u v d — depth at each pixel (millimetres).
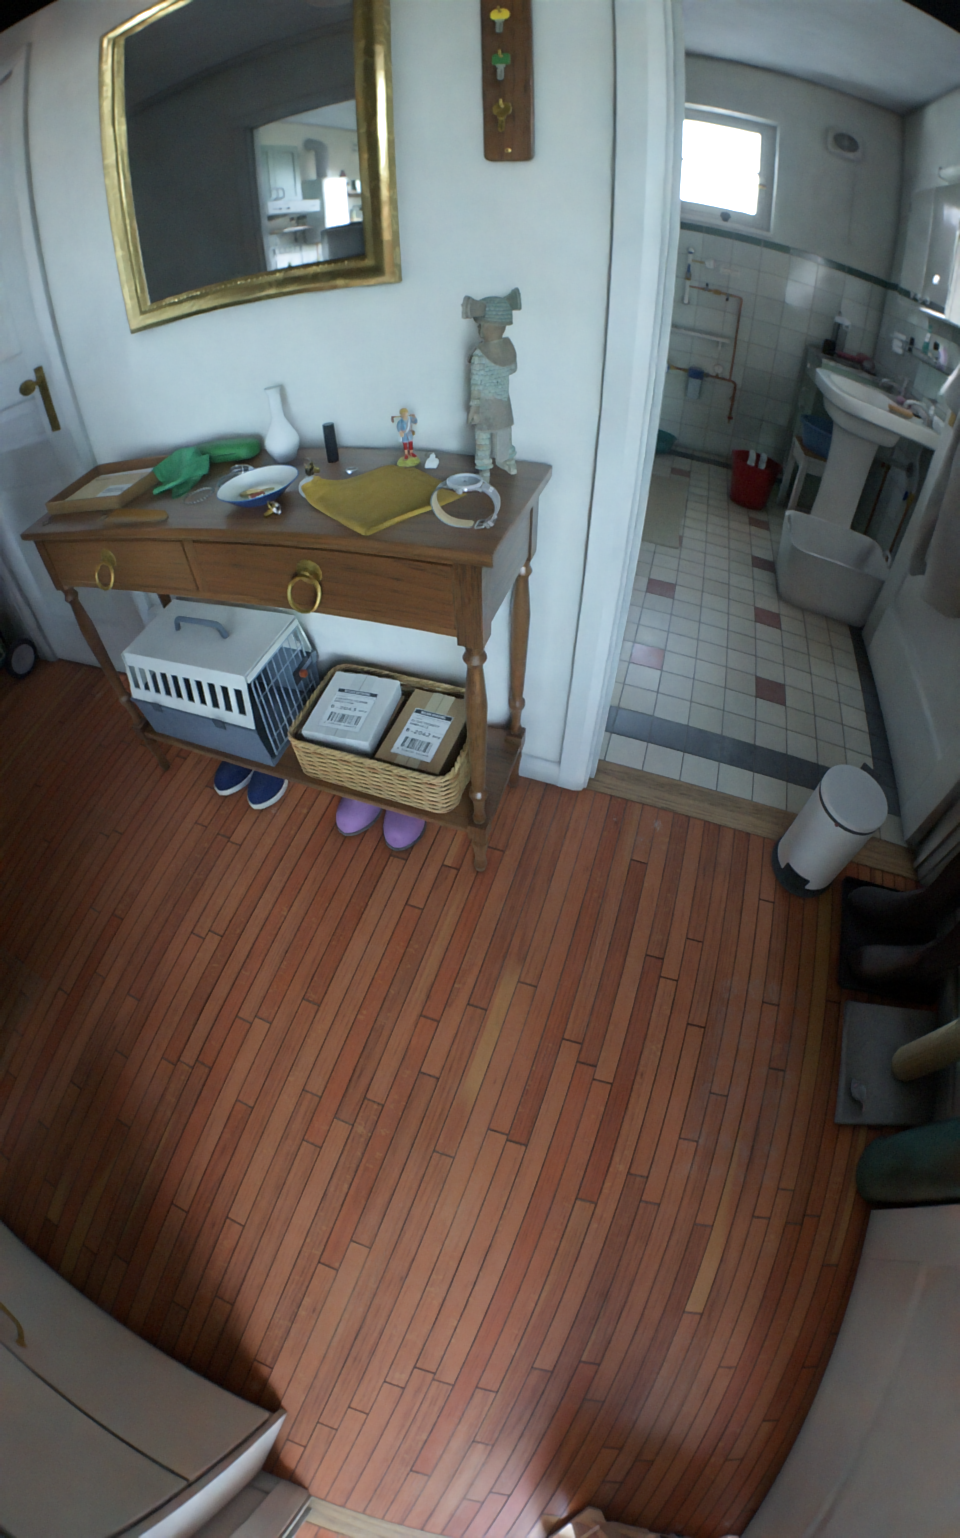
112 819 1403
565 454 801
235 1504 342
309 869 1318
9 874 1294
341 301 663
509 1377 677
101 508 824
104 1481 176
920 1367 374
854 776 1101
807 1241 788
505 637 1149
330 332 713
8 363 797
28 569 1461
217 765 1503
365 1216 881
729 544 2159
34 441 1005
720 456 2796
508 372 633
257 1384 634
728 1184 889
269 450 831
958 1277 452
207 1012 1112
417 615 772
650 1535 357
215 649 1128
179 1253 795
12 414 940
